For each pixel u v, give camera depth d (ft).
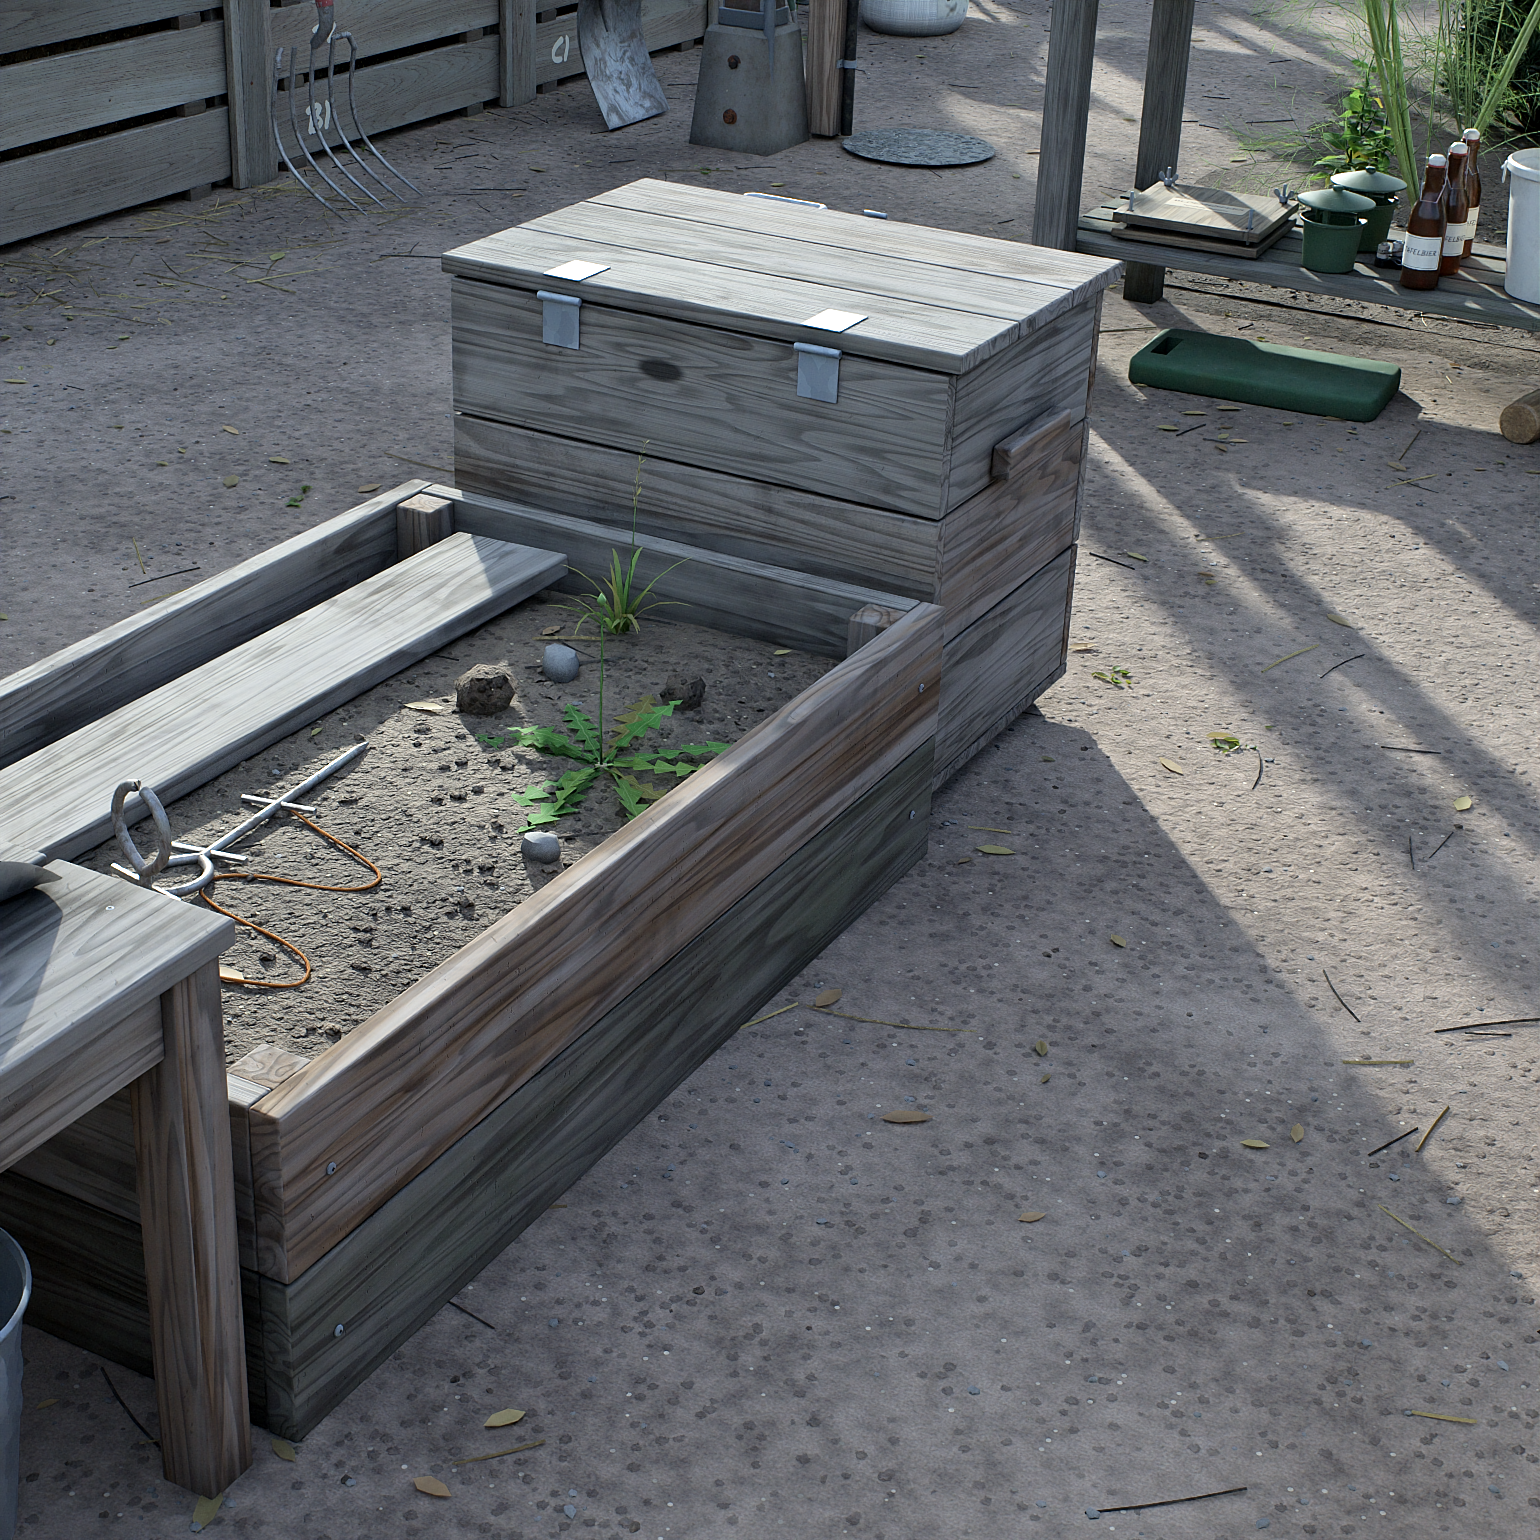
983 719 9.072
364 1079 5.792
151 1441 5.911
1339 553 11.279
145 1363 6.099
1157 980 7.948
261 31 15.979
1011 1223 6.797
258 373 12.939
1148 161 14.370
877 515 8.346
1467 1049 7.660
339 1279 5.915
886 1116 7.209
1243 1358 6.339
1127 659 10.149
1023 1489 5.890
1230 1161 7.091
